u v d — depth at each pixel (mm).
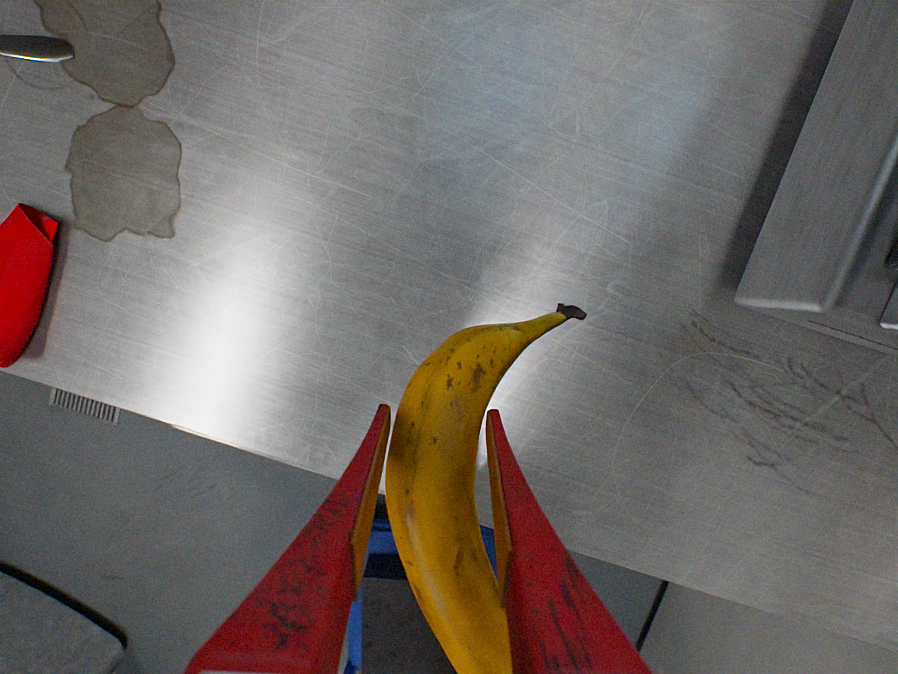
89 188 351
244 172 346
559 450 367
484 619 158
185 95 340
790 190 302
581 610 101
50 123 346
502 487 142
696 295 349
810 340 350
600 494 371
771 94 329
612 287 350
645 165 338
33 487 1358
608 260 347
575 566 113
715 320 351
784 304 277
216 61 337
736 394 357
